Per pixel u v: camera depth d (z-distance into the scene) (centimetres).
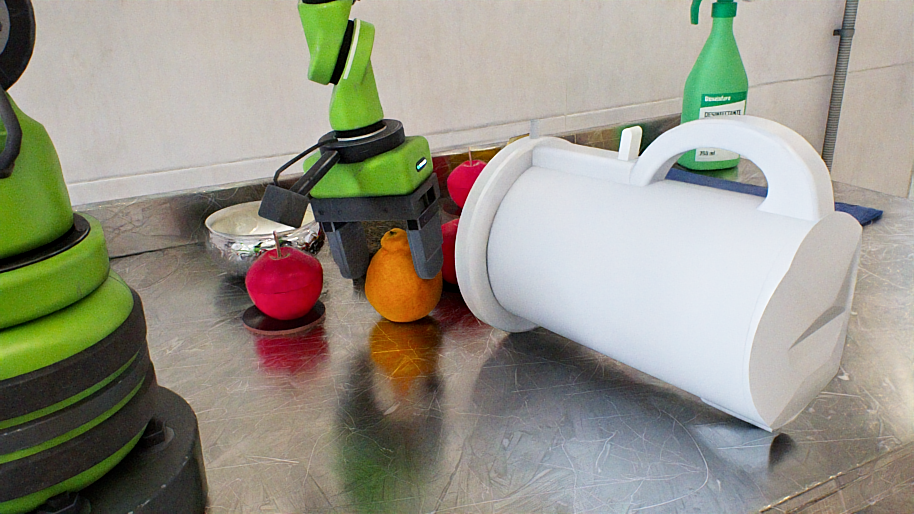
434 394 56.6
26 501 36.9
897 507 174.4
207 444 51.6
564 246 53.0
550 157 58.1
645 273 48.3
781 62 135.2
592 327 52.6
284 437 52.1
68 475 37.3
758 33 130.5
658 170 52.1
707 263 45.8
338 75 57.5
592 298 51.4
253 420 54.1
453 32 103.2
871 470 48.9
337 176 60.7
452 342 64.1
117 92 85.8
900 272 75.5
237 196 89.2
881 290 71.8
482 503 45.3
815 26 136.6
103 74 84.6
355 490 46.7
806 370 47.2
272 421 53.9
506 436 51.4
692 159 111.6
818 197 44.5
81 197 87.2
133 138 88.0
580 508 44.7
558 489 46.3
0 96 33.4
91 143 86.0
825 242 45.4
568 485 46.6
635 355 50.9
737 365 44.3
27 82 81.4
